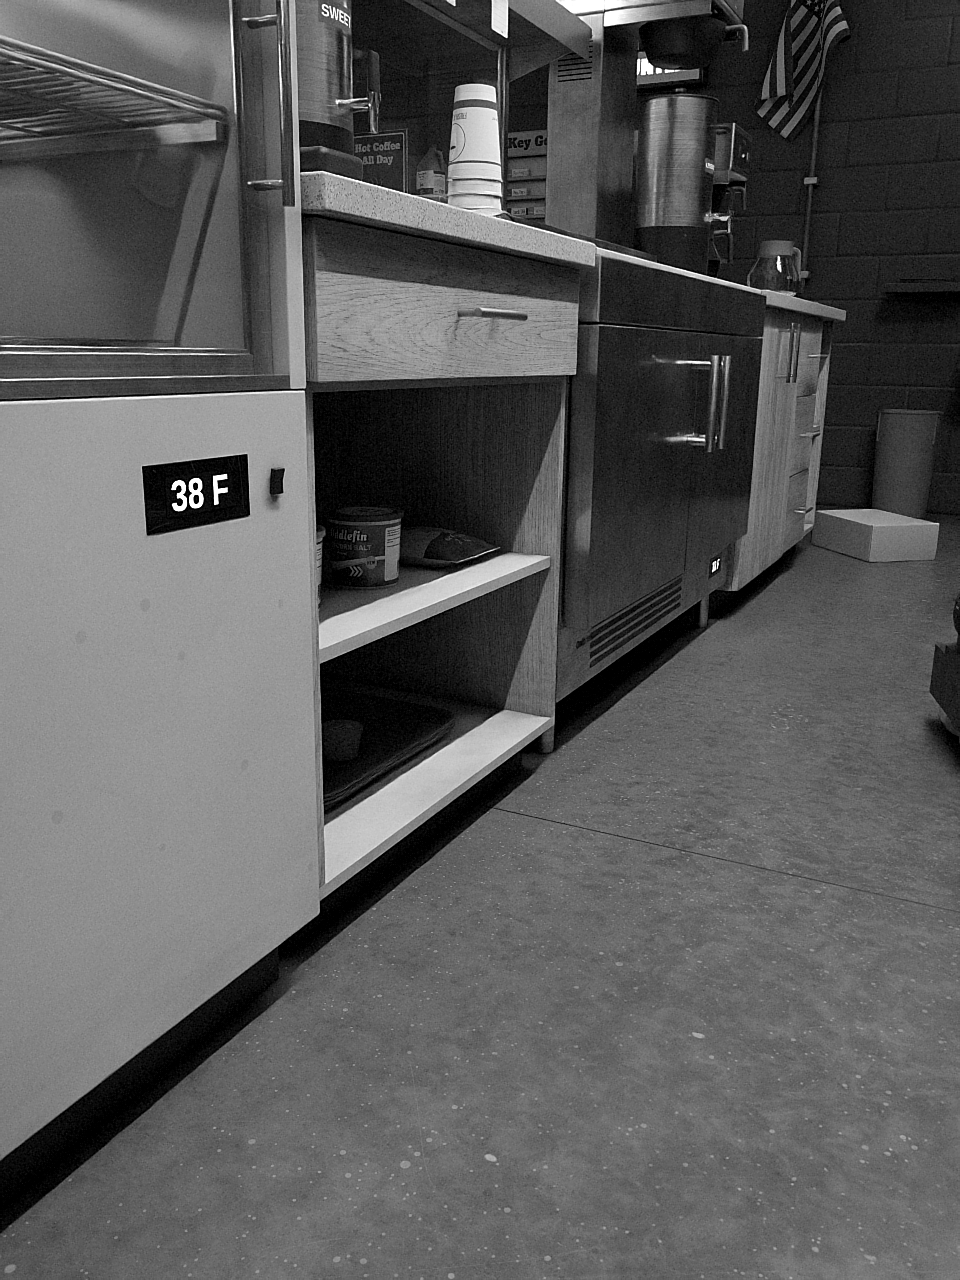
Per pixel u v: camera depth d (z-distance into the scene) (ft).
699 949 4.459
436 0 8.326
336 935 4.522
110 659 2.956
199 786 3.367
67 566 2.778
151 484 3.005
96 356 2.854
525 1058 3.752
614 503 6.299
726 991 4.167
